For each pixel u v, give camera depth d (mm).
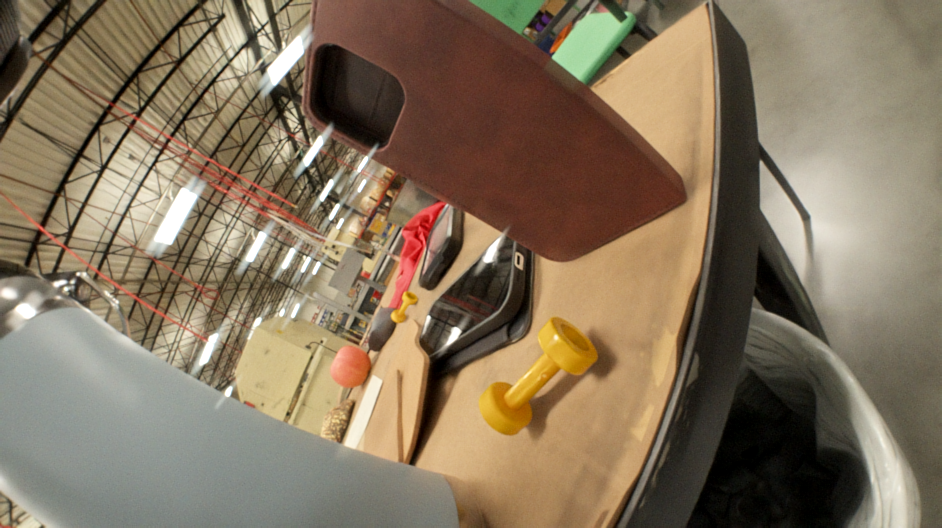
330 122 123
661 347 87
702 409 79
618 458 79
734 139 103
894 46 304
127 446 53
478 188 131
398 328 505
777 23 693
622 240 128
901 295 273
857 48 408
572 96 84
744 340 92
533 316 165
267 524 64
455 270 356
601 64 444
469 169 123
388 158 130
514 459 119
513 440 127
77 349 59
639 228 121
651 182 100
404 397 264
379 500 89
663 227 109
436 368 239
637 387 88
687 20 143
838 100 465
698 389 78
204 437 71
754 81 759
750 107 119
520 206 133
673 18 1400
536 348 148
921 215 258
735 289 91
